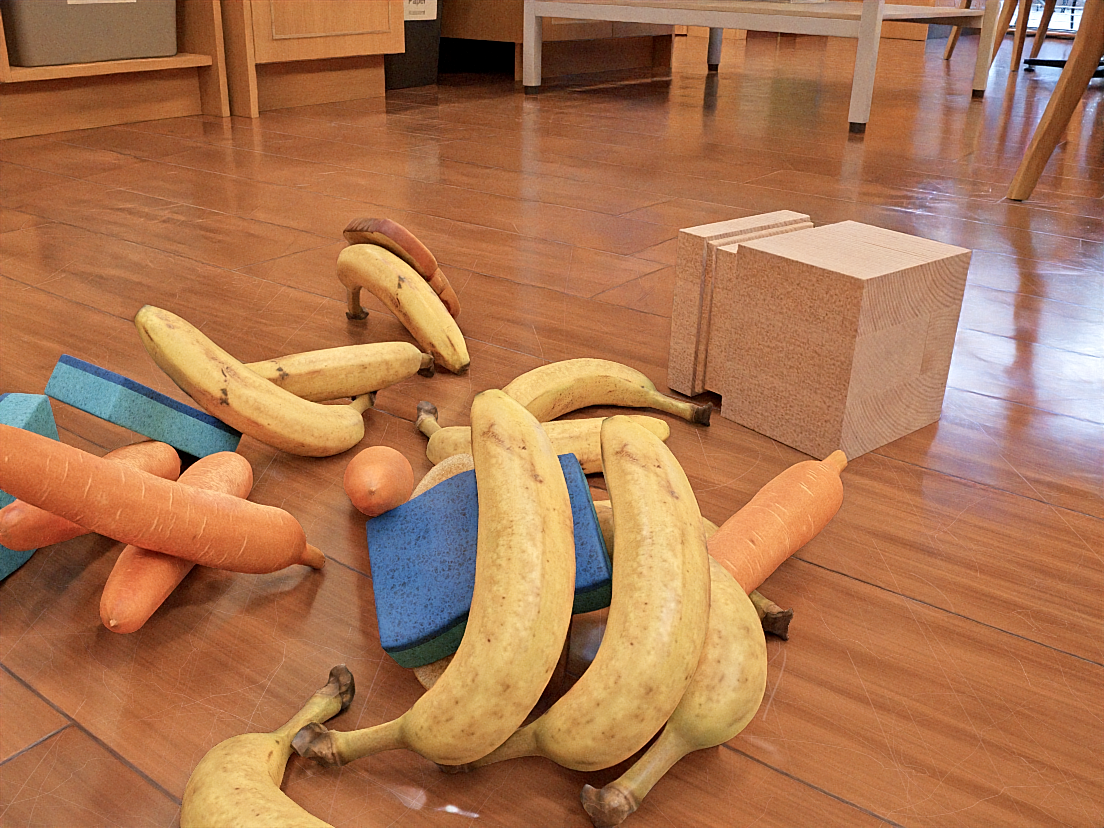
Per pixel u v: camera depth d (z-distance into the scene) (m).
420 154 1.683
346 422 0.650
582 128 1.996
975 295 1.032
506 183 1.479
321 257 1.092
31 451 0.411
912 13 2.233
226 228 1.199
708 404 0.706
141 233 1.169
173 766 0.402
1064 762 0.417
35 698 0.436
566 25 2.782
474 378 0.788
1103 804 0.395
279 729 0.404
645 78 2.934
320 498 0.607
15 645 0.469
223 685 0.449
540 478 0.405
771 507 0.505
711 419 0.729
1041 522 0.603
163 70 1.970
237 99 2.038
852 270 0.629
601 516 0.469
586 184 1.488
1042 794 0.400
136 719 0.426
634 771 0.382
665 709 0.374
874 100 2.620
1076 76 1.398
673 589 0.387
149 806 0.382
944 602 0.524
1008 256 1.183
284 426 0.619
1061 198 1.517
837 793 0.399
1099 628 0.505
